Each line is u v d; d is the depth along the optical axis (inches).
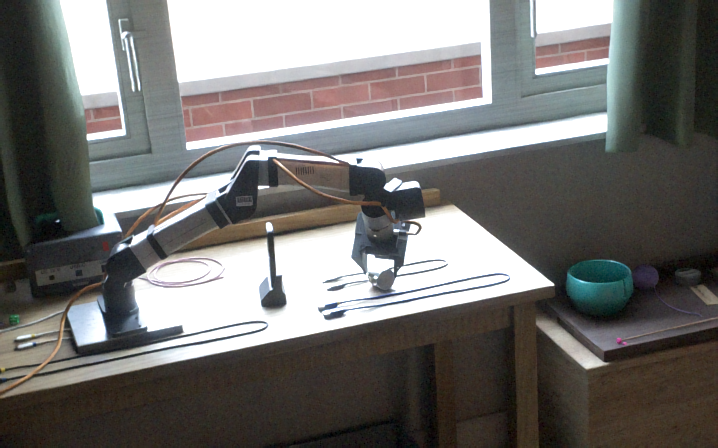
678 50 113.74
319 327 90.84
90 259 99.83
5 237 102.97
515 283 96.24
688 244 128.77
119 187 111.83
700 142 125.04
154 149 111.74
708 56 117.29
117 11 107.28
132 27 108.14
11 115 100.34
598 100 125.40
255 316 93.46
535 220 121.65
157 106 110.53
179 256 106.42
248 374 91.25
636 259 127.23
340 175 89.57
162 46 108.91
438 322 95.24
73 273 99.75
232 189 88.78
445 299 94.18
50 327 94.07
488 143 117.70
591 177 122.15
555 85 123.91
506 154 116.35
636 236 126.28
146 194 109.54
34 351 90.23
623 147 116.20
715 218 128.80
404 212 90.94
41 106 99.80
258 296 97.04
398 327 92.14
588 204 123.08
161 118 111.01
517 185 119.66
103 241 99.69
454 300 93.89
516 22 119.50
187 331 91.70
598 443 111.52
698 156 125.52
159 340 90.27
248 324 92.16
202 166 113.76
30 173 102.40
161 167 112.51
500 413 127.27
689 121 115.45
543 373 118.32
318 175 89.68
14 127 100.87
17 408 84.29
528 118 123.42
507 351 99.34
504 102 121.93
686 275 122.84
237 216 89.56
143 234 91.67
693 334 110.93
